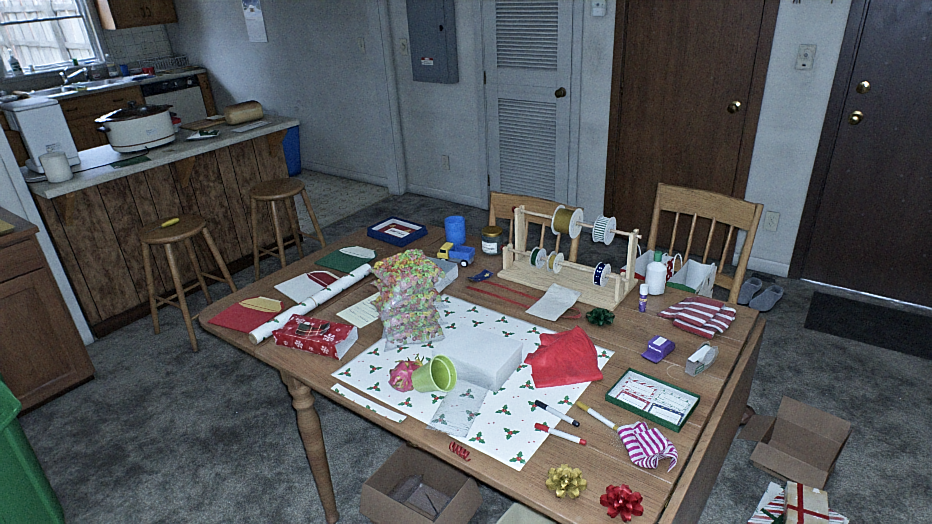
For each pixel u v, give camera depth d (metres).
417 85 4.408
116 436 2.448
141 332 3.175
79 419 2.557
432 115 4.441
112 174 2.815
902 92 2.660
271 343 1.684
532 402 1.397
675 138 3.390
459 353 1.478
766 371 2.594
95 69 5.681
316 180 5.365
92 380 2.808
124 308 3.231
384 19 4.253
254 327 1.758
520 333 1.660
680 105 3.295
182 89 5.853
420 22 4.025
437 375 1.440
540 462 1.229
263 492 2.140
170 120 3.212
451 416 1.370
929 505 1.927
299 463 2.259
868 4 2.604
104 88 5.302
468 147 4.358
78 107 5.171
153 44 6.134
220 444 2.374
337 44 4.741
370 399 1.440
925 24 2.513
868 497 1.970
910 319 2.879
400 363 1.451
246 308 1.864
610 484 1.167
